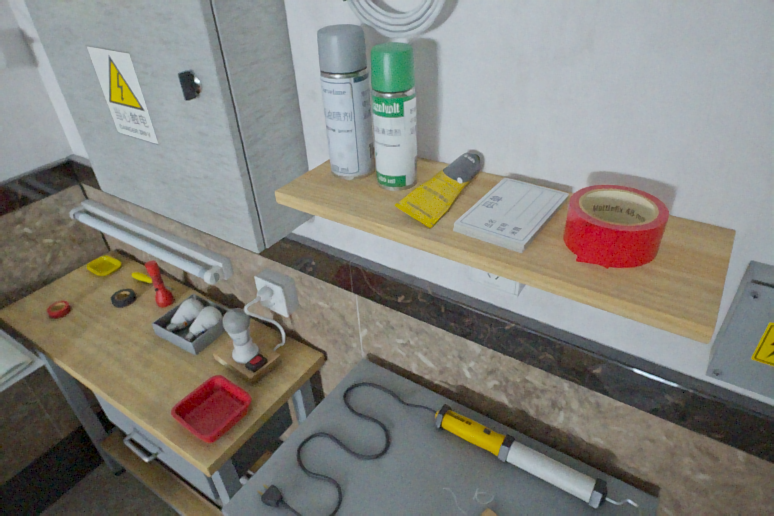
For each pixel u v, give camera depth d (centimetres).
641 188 64.2
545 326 82.9
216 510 149.9
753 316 59.0
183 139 87.0
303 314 121.1
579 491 81.6
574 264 56.2
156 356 124.3
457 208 67.2
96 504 176.3
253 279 125.9
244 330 113.4
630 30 56.2
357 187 73.3
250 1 75.1
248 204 86.7
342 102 68.7
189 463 112.2
